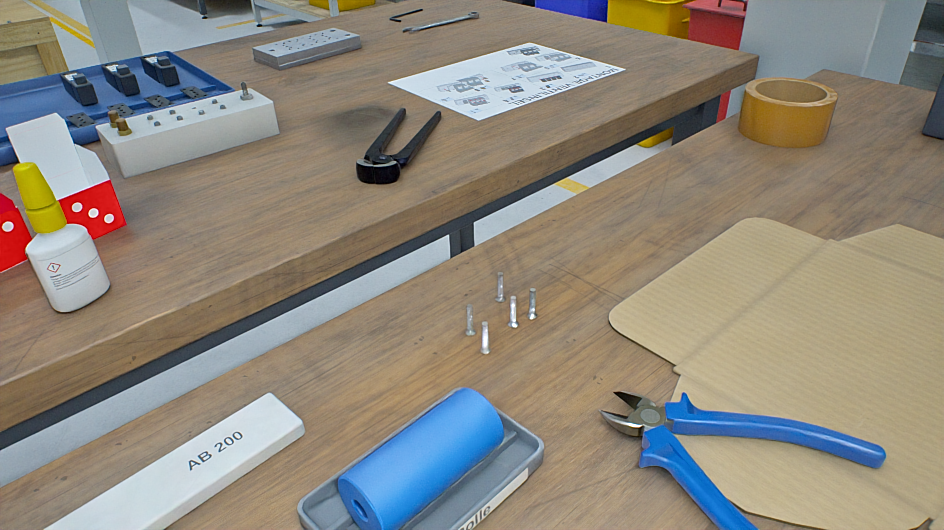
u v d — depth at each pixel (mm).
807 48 1020
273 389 459
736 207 652
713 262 568
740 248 585
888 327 491
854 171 709
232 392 458
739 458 395
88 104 933
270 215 665
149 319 530
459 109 893
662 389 449
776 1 1027
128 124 769
